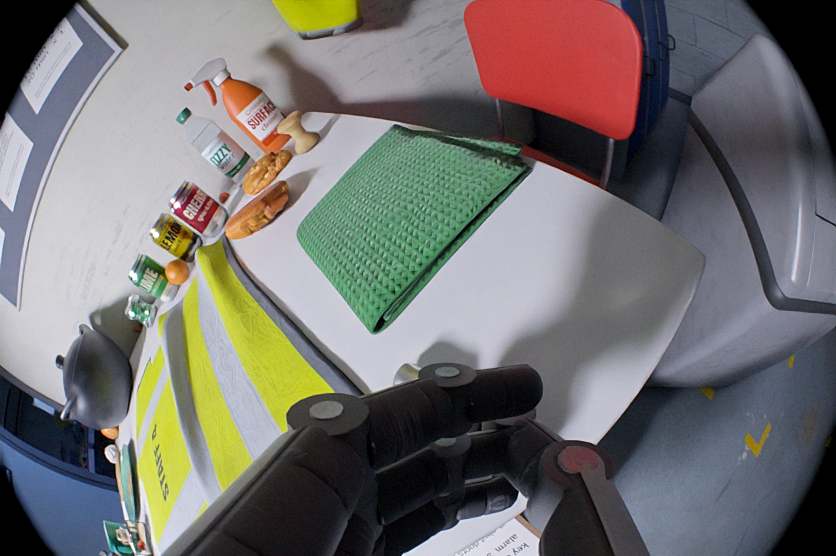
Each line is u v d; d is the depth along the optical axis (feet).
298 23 1.125
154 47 0.699
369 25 1.537
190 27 0.786
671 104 2.797
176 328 1.057
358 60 1.727
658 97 2.257
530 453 0.212
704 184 0.801
